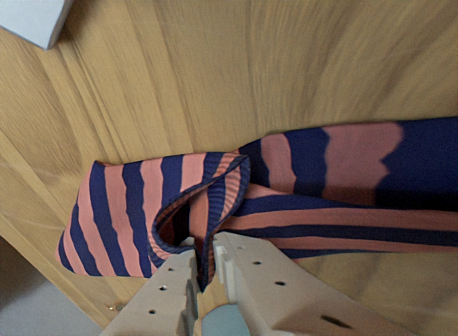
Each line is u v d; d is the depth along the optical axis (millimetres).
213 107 86
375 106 78
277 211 94
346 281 132
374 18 67
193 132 94
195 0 66
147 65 82
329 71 72
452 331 139
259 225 101
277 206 92
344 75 73
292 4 65
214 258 98
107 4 72
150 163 105
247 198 97
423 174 87
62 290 228
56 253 154
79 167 119
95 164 110
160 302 72
